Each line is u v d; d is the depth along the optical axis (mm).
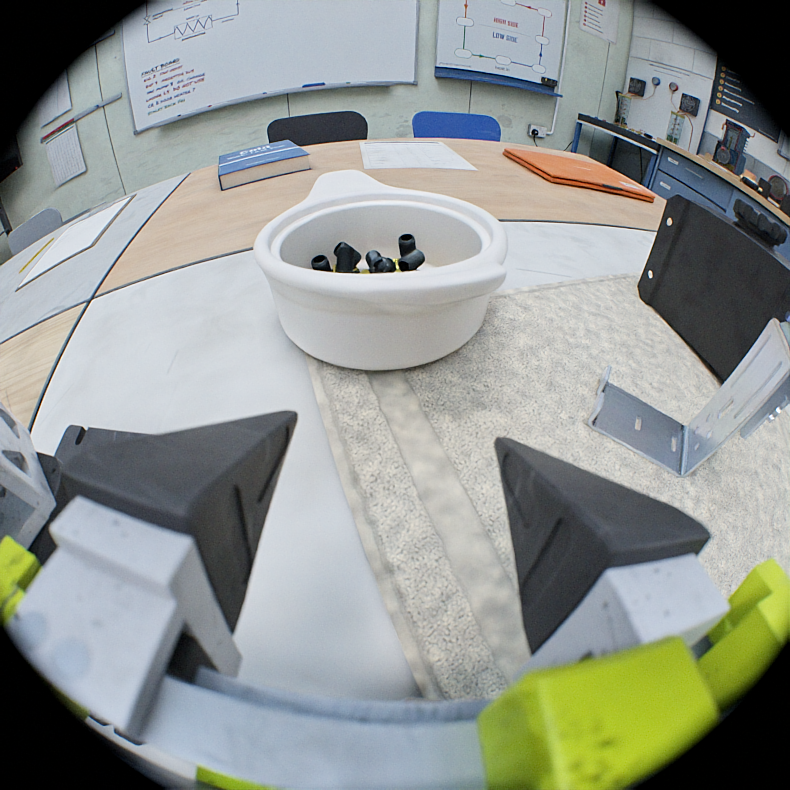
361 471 172
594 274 315
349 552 148
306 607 130
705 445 148
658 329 257
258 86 1374
